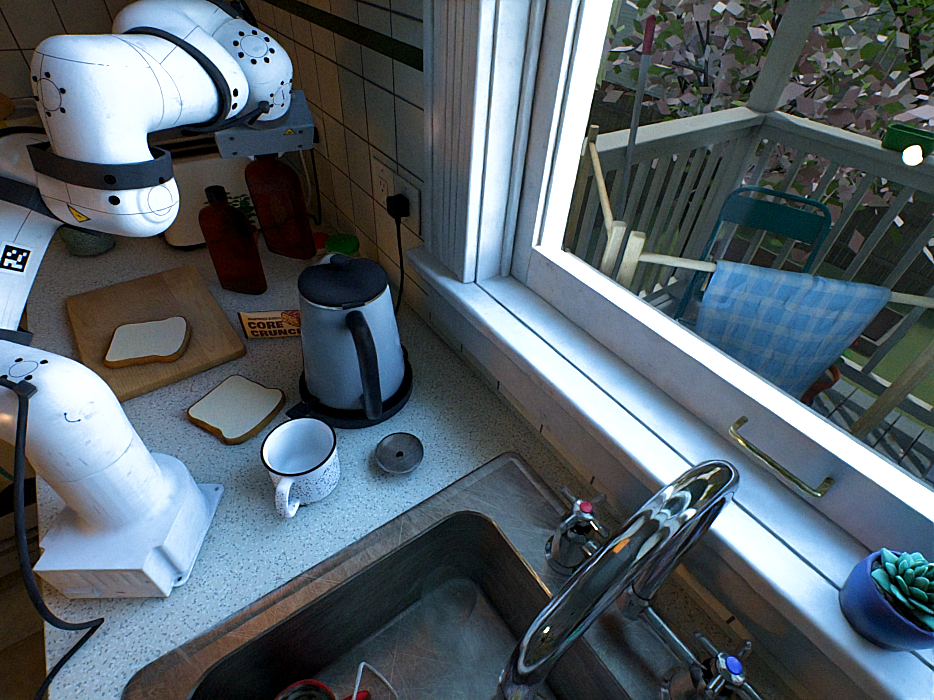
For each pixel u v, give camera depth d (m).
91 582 0.488
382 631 0.662
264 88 0.557
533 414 0.702
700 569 0.527
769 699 0.492
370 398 0.614
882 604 0.359
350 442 0.696
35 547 1.307
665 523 0.247
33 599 0.372
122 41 0.399
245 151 0.684
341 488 0.639
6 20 1.140
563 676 0.583
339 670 0.624
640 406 0.563
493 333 0.655
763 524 0.459
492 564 0.657
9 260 0.445
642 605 0.470
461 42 0.545
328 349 0.637
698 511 0.258
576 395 0.569
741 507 0.473
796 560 0.432
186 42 0.451
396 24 0.659
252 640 0.498
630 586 0.480
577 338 0.651
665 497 0.258
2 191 0.411
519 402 0.746
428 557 0.643
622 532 0.249
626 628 0.531
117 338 0.782
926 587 0.347
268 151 0.703
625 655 0.511
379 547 0.580
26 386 0.376
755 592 0.473
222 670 0.490
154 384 0.737
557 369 0.601
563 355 0.623
